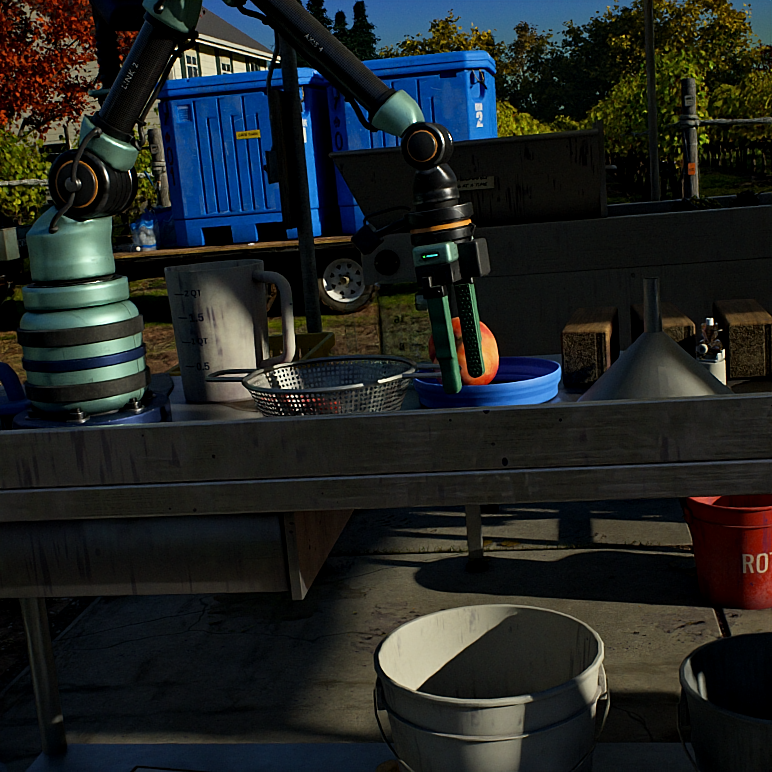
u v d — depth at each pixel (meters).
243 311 1.511
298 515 1.228
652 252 3.009
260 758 1.786
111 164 1.235
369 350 7.065
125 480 1.165
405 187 3.071
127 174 1.269
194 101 8.762
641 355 1.194
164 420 1.313
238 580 1.246
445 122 8.565
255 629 2.993
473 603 3.039
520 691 1.601
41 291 1.253
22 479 1.182
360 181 3.078
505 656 1.602
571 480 1.096
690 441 1.071
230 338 1.509
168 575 1.257
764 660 1.523
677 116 11.904
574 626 1.528
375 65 8.540
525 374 1.482
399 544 3.547
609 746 1.733
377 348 7.150
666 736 2.289
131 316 1.292
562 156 2.980
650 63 3.464
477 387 1.331
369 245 1.192
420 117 1.157
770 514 2.774
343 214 8.939
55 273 1.257
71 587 1.278
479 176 3.032
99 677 2.786
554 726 1.355
